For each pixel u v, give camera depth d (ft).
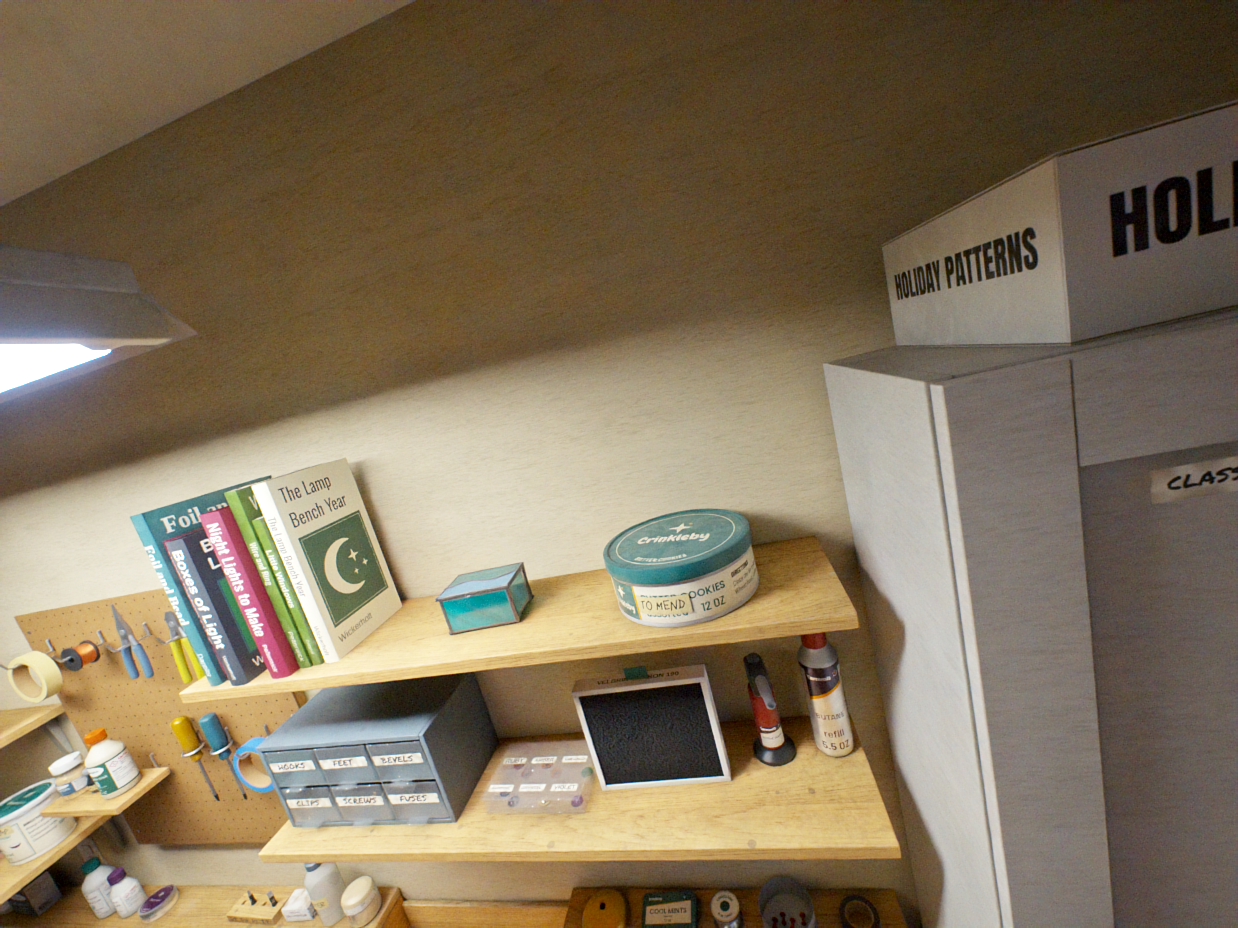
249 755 3.122
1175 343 0.915
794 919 2.606
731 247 2.050
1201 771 1.120
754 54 1.874
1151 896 1.216
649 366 2.232
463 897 3.325
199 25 1.907
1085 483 1.022
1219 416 0.930
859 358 1.847
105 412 2.890
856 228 1.949
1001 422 1.001
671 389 2.239
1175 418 0.944
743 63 1.887
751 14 1.845
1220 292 0.978
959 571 1.118
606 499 2.429
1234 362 0.905
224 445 2.786
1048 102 1.745
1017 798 1.192
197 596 2.159
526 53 2.018
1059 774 1.157
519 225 2.189
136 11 1.786
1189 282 0.981
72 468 3.046
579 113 2.035
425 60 2.097
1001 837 1.225
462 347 2.378
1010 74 1.746
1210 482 0.956
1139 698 1.107
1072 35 1.690
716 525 2.038
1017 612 1.086
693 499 2.345
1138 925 1.241
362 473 2.658
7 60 1.846
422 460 2.570
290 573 2.158
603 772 2.340
